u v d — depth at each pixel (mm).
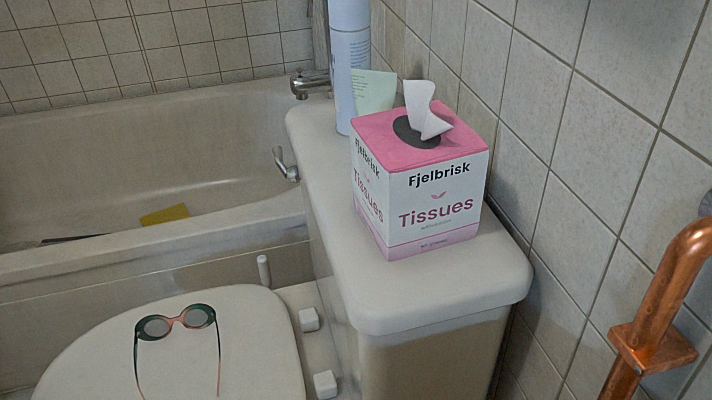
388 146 535
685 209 373
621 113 416
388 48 973
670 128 372
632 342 385
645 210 411
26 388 1334
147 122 1716
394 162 513
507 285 556
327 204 665
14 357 1262
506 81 580
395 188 516
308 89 1433
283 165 873
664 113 376
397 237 558
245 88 1753
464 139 541
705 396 388
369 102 672
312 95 1696
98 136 1699
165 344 901
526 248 608
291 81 1424
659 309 355
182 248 1199
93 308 1236
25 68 1594
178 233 1190
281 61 1794
